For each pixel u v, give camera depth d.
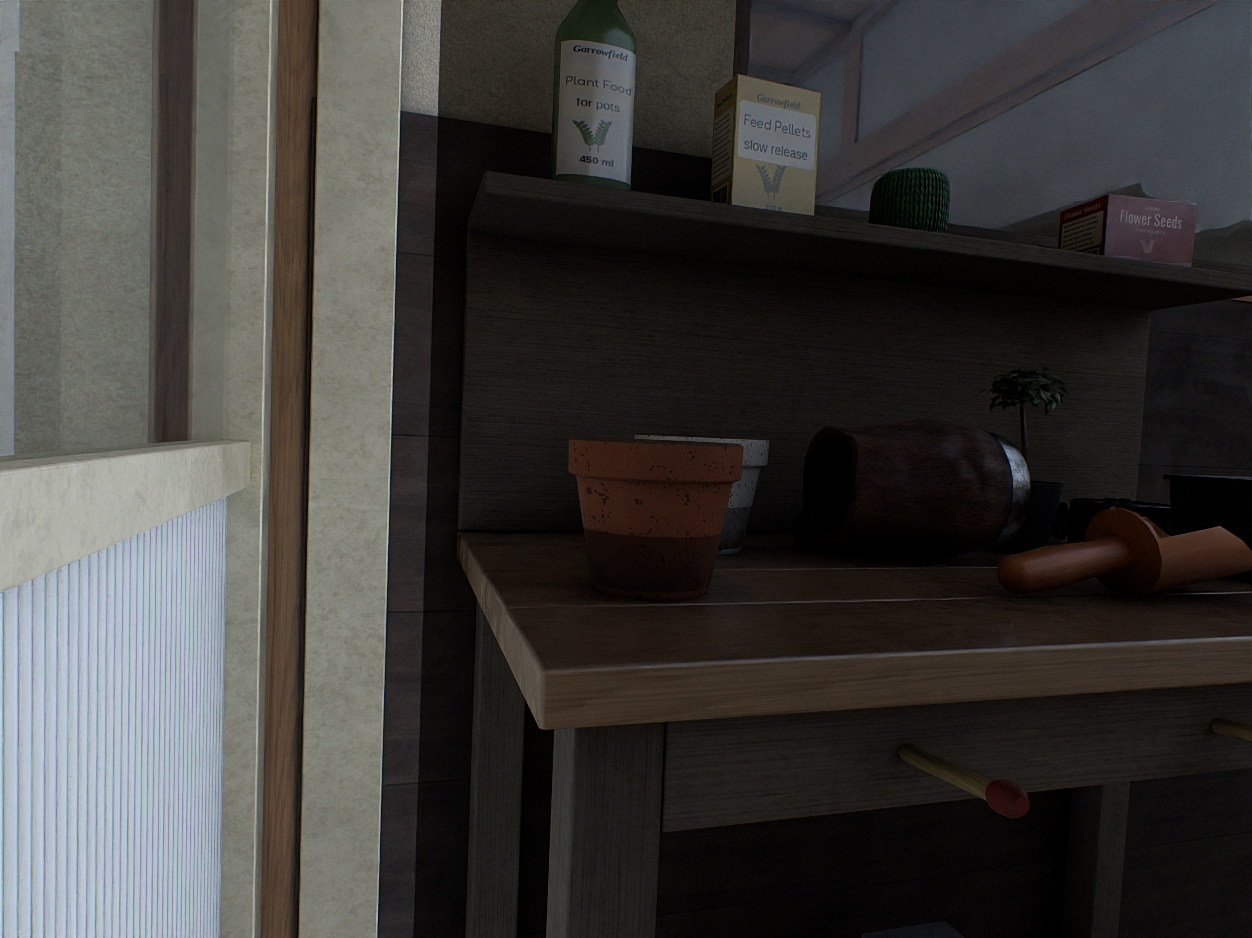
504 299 0.779
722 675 0.368
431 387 0.776
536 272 0.786
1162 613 0.523
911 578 0.618
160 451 0.435
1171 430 1.053
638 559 0.485
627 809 0.380
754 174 0.748
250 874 0.726
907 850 0.974
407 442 0.773
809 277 0.872
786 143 0.757
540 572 0.573
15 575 0.267
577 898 0.375
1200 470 1.072
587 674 0.349
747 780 0.400
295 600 0.759
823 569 0.643
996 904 1.020
